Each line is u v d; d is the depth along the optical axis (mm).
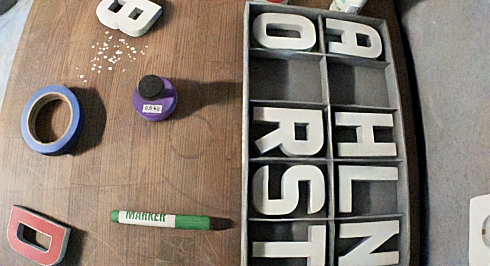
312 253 429
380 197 475
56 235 406
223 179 467
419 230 471
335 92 510
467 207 374
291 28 526
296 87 506
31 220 406
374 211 469
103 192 447
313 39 509
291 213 459
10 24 1461
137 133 472
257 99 469
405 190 453
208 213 453
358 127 490
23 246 395
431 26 472
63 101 473
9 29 1453
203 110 489
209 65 507
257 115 470
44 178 442
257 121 472
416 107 529
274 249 426
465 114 394
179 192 457
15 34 1449
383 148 475
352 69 524
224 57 513
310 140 467
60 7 514
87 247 425
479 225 298
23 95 469
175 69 501
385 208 472
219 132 483
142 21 497
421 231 482
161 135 474
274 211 439
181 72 501
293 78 510
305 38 508
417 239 467
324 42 532
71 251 420
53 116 466
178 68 502
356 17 520
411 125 514
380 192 477
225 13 533
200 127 482
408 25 546
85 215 436
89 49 498
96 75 488
